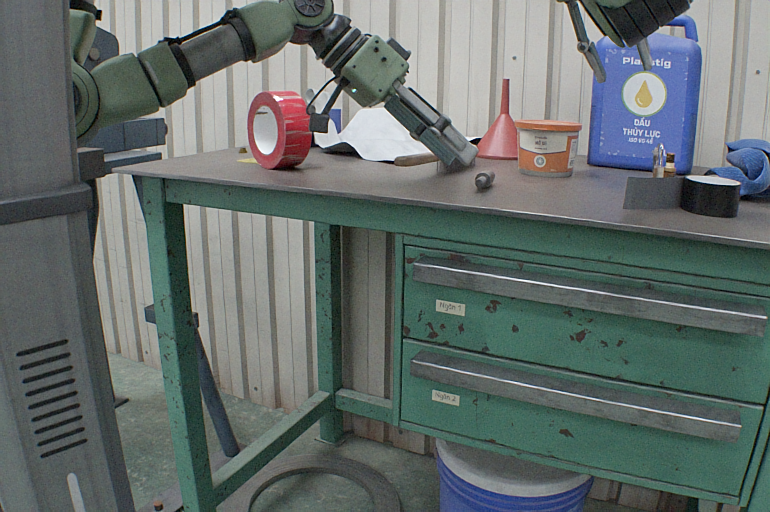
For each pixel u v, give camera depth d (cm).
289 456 157.8
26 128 37.9
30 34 36.7
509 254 72.7
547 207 69.3
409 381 83.5
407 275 79.7
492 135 111.7
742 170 78.5
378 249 151.2
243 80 157.9
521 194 76.8
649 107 97.7
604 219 63.8
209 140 168.0
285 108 89.3
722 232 59.2
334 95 74.0
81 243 42.4
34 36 36.9
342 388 161.9
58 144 40.3
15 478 40.7
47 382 40.8
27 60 36.9
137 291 198.1
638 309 63.8
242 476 126.7
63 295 40.8
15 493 41.0
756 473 64.5
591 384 71.7
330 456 155.4
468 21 127.5
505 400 77.5
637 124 99.3
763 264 59.7
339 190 77.2
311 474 150.4
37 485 41.2
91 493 44.8
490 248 73.6
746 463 64.8
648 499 133.9
